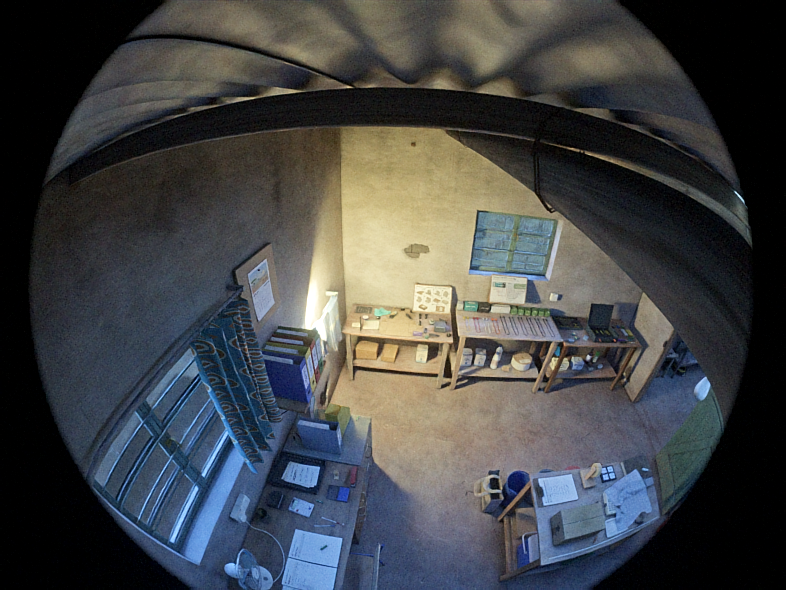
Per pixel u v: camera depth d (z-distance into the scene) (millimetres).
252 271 1474
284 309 1971
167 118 393
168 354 909
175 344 951
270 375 1621
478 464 2549
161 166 785
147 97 169
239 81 215
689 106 97
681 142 231
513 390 3430
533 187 358
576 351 3683
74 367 466
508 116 308
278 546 1249
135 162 661
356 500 1608
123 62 74
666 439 2317
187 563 669
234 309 1225
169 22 55
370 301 3678
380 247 3334
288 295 2022
